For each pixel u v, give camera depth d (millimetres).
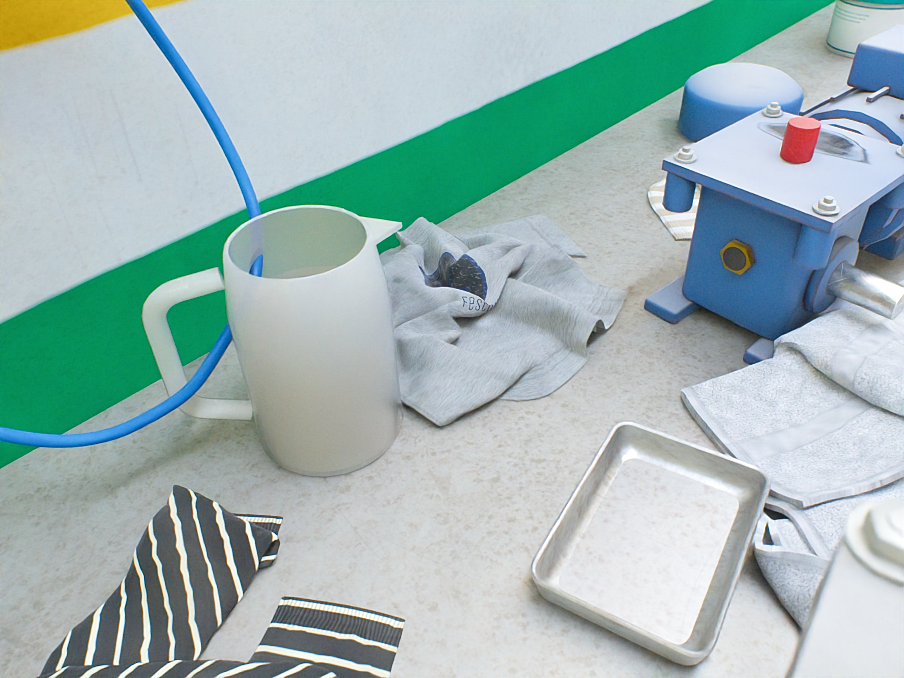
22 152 442
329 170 621
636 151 865
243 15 510
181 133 511
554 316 588
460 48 676
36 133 444
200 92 469
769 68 886
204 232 556
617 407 537
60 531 467
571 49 800
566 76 814
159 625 410
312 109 583
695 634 395
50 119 446
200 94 470
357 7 576
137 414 548
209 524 446
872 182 509
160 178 513
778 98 827
